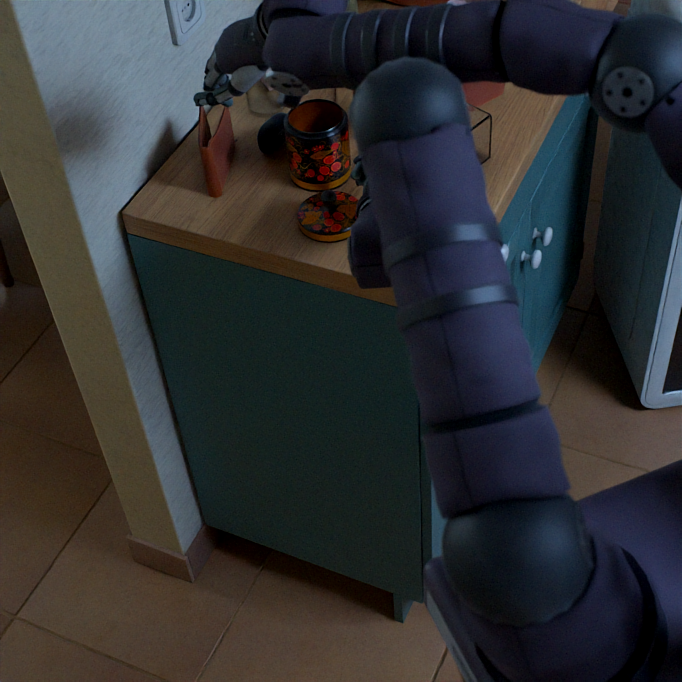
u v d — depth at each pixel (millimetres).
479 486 822
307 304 1566
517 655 890
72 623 2170
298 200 1593
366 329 1548
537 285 2140
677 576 1030
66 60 1415
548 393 2481
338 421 1736
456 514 843
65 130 1452
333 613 2145
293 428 1806
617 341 2497
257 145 1688
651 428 2394
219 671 2080
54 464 2441
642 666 928
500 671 972
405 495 1802
